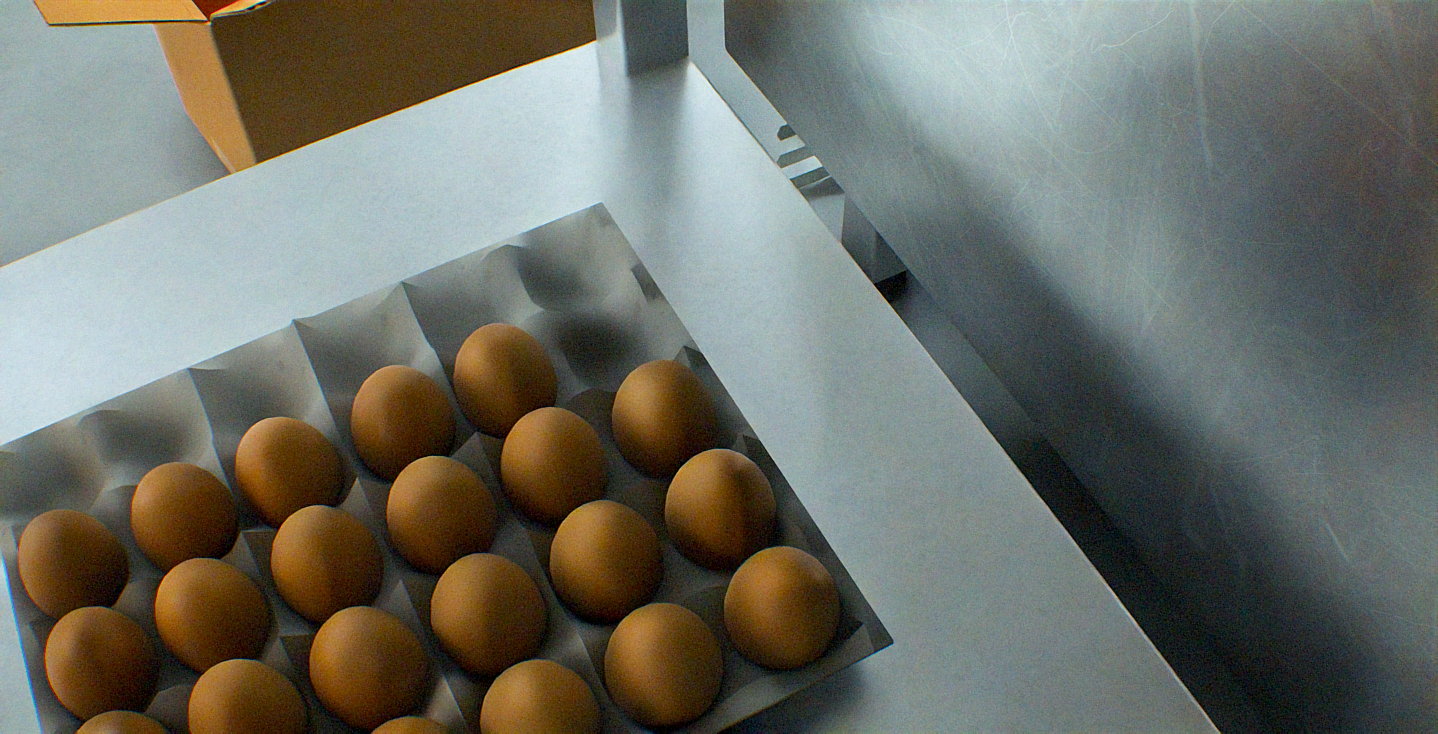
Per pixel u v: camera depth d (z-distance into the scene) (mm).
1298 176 410
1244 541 513
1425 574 419
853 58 666
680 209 667
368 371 602
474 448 541
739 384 600
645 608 472
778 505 533
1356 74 369
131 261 655
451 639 479
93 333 626
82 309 636
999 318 633
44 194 975
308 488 522
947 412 588
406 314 598
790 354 610
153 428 574
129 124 1021
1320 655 491
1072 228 545
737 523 502
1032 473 804
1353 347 415
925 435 581
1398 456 413
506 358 541
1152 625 738
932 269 678
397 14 863
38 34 1102
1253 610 524
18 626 497
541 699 446
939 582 536
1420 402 395
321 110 873
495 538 532
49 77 1063
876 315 623
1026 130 548
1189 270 483
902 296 892
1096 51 483
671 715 469
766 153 691
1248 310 460
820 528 553
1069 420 609
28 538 488
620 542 487
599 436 557
